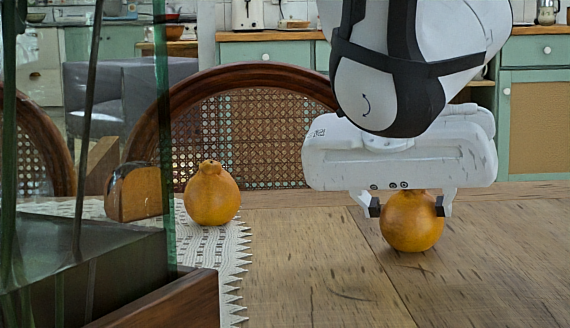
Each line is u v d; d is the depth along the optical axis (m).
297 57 4.402
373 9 0.665
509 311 0.787
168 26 6.785
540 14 4.517
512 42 4.462
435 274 0.896
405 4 0.649
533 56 4.483
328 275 0.899
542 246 0.989
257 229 1.087
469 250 0.979
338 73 0.715
